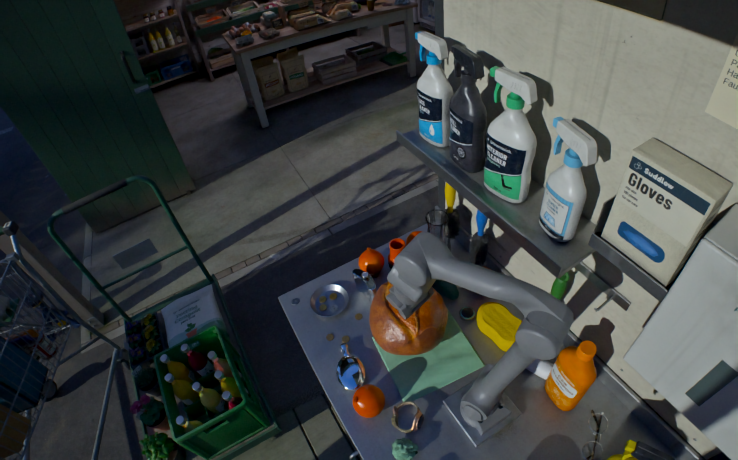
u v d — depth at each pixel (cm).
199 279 234.6
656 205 53.9
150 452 121.1
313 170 312.5
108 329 207.1
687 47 47.2
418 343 95.6
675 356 54.4
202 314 173.7
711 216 48.9
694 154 52.9
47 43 188.2
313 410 174.8
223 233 264.4
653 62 52.6
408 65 425.4
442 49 82.9
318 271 237.5
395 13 376.8
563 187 67.0
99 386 179.9
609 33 56.8
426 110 94.6
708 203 46.4
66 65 200.1
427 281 63.5
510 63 78.9
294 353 197.3
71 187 239.0
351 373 96.3
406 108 379.1
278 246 254.1
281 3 346.5
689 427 72.7
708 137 49.9
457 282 59.9
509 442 84.5
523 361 61.7
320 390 182.2
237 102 415.6
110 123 234.7
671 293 51.3
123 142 246.8
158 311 188.6
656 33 50.2
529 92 66.3
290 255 247.9
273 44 328.7
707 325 47.4
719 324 45.7
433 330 96.7
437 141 97.5
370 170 308.5
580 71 65.0
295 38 336.8
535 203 82.4
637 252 60.5
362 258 119.6
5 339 117.5
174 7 446.3
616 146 65.2
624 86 58.8
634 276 61.6
